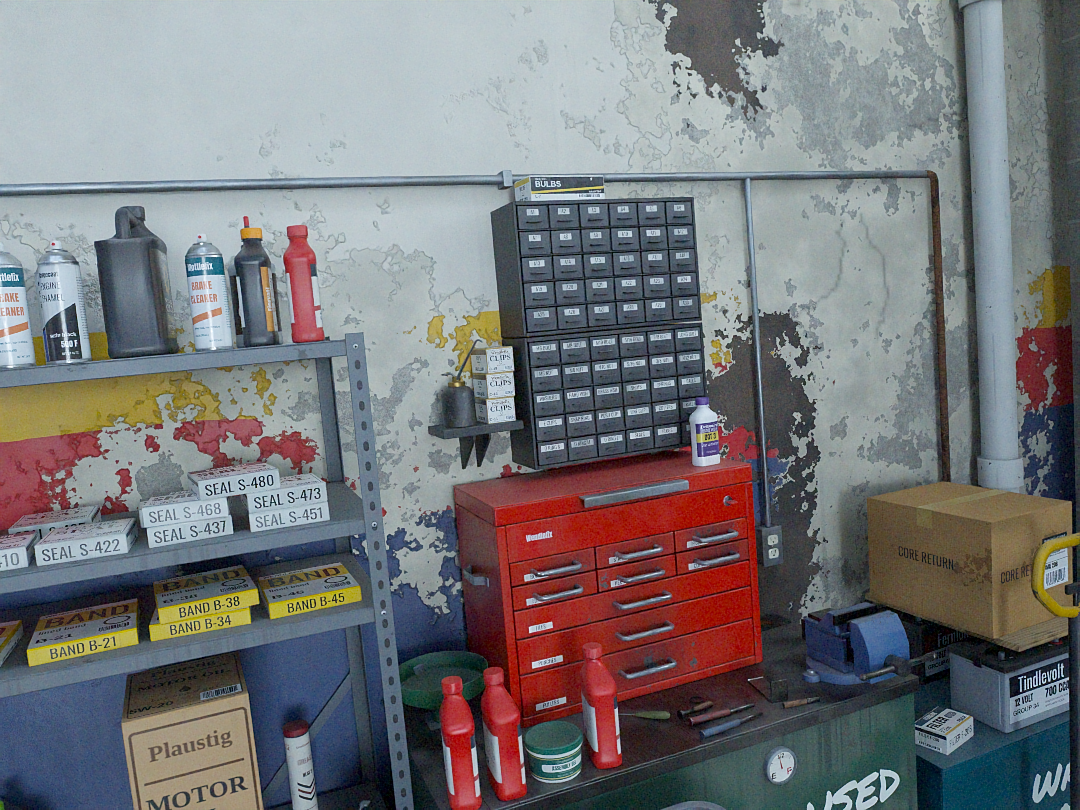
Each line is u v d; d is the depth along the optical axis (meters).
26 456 1.744
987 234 2.614
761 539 2.418
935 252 2.623
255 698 1.948
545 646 1.841
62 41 1.726
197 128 1.834
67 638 1.428
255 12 1.865
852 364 2.561
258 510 1.503
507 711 1.553
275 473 1.528
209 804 1.487
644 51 2.235
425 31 2.011
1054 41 2.821
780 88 2.406
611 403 2.074
